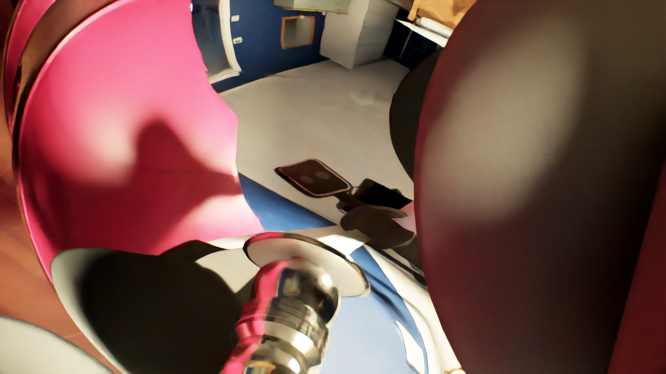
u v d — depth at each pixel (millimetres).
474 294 134
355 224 158
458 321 135
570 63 135
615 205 133
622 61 136
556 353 134
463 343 135
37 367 202
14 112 179
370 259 159
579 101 134
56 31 170
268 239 160
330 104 155
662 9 141
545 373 135
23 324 200
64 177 168
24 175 175
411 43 155
